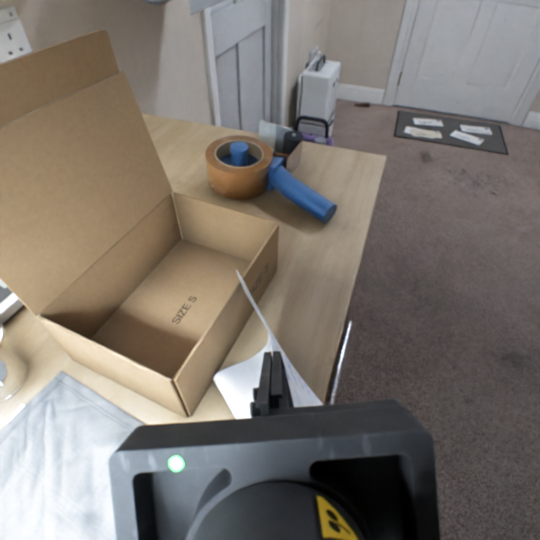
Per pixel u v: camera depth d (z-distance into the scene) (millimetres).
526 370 1291
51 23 655
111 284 373
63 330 288
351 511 104
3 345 305
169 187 418
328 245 473
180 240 475
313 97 2141
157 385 278
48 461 285
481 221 1897
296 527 85
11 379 318
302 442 104
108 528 254
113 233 356
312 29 2317
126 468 106
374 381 1263
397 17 2537
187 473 119
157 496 119
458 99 2757
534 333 1403
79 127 305
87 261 333
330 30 2744
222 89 1510
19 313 393
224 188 525
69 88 290
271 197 548
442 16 2442
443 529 958
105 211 343
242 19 1487
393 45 2665
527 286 1576
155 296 409
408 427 105
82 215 321
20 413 313
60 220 303
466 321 1444
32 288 290
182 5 1003
